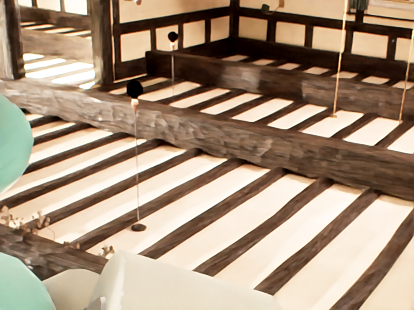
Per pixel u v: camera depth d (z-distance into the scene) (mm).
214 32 9286
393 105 6896
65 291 91
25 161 145
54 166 5172
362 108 7079
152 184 4957
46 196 4638
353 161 5031
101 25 7259
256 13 9388
